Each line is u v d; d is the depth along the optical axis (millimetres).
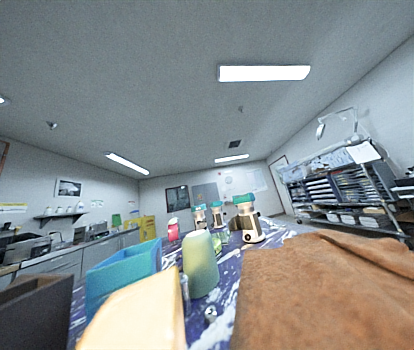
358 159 1330
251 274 205
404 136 1328
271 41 973
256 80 1278
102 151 1885
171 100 1289
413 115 1249
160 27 772
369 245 184
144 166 2760
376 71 1437
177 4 700
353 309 110
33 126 1236
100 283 122
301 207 2437
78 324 184
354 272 145
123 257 192
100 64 883
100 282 123
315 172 2009
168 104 1329
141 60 911
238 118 1824
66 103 1091
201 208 602
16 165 1318
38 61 800
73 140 1536
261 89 1404
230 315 144
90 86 1003
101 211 2212
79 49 788
